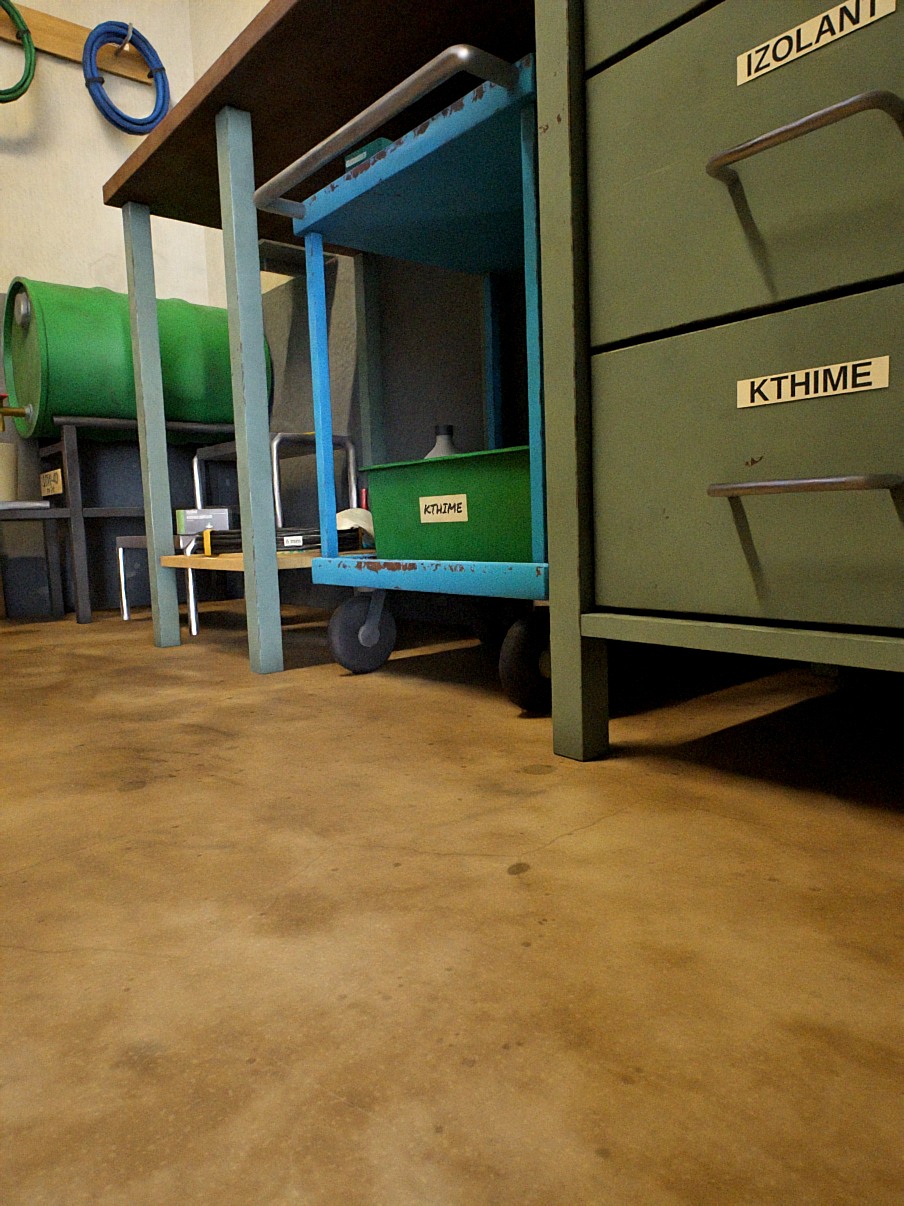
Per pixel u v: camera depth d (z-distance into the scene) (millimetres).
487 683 1132
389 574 1088
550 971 410
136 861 566
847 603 568
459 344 1689
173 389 2134
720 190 612
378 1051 353
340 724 931
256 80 1113
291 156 1346
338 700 1058
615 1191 276
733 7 591
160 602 1581
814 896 479
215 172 1396
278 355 2279
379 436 1890
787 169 572
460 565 972
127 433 2177
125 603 2013
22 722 998
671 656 1103
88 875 545
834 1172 280
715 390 631
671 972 405
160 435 1563
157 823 638
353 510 1556
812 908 465
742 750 774
